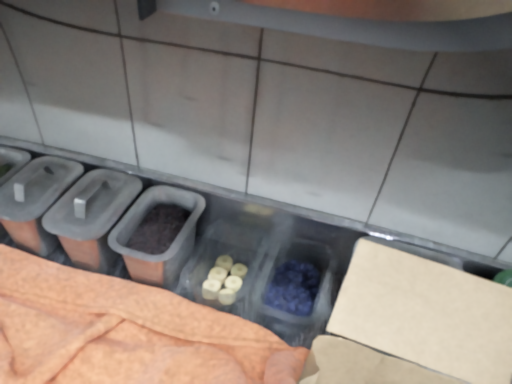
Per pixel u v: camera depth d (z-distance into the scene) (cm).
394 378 35.0
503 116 44.1
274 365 41.9
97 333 53.2
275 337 56.4
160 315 57.9
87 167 70.0
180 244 57.0
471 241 56.5
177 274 65.0
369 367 35.6
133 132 63.3
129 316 56.3
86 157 69.6
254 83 50.9
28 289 60.3
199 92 54.4
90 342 52.6
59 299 59.1
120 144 65.9
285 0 20.6
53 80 60.7
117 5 49.4
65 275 62.2
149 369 49.0
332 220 61.1
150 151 64.8
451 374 32.2
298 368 51.9
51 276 61.3
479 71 42.1
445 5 19.1
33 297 59.8
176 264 62.4
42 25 54.9
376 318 34.8
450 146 47.9
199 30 48.1
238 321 57.3
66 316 58.8
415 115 46.8
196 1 22.9
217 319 58.0
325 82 47.7
